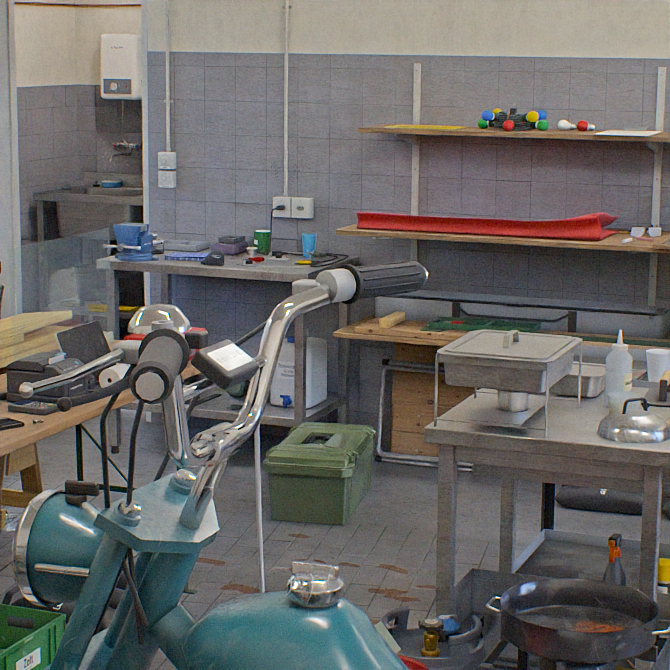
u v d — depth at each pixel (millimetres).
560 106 6758
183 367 1327
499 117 6615
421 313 6905
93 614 1563
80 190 9943
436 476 6836
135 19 9858
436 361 4074
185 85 7372
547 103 6776
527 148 6838
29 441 4309
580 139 6427
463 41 6872
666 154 6630
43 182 9813
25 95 9558
